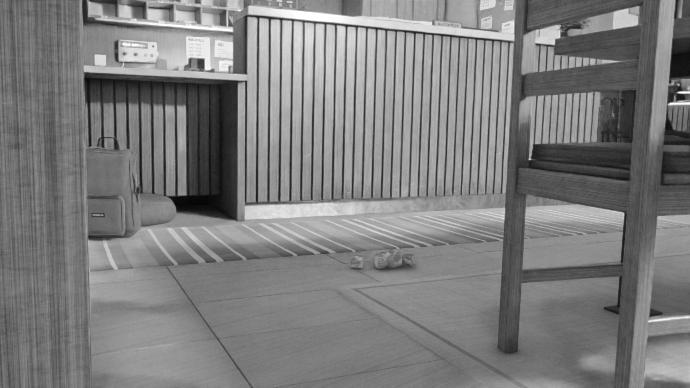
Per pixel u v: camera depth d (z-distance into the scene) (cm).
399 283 197.4
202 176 343.1
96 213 250.3
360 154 342.1
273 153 320.4
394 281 199.8
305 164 328.8
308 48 321.9
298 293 184.8
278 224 308.2
